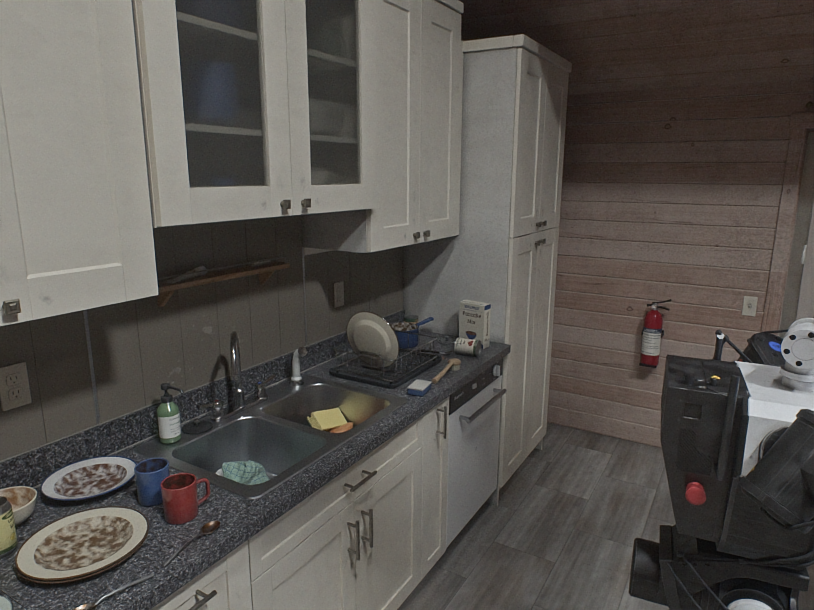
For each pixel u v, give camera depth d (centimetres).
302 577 167.5
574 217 375.4
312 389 230.0
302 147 176.9
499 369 278.4
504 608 235.6
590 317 382.2
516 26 318.7
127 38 128.3
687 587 107.1
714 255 337.9
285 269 230.8
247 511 144.3
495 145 271.6
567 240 380.5
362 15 194.7
